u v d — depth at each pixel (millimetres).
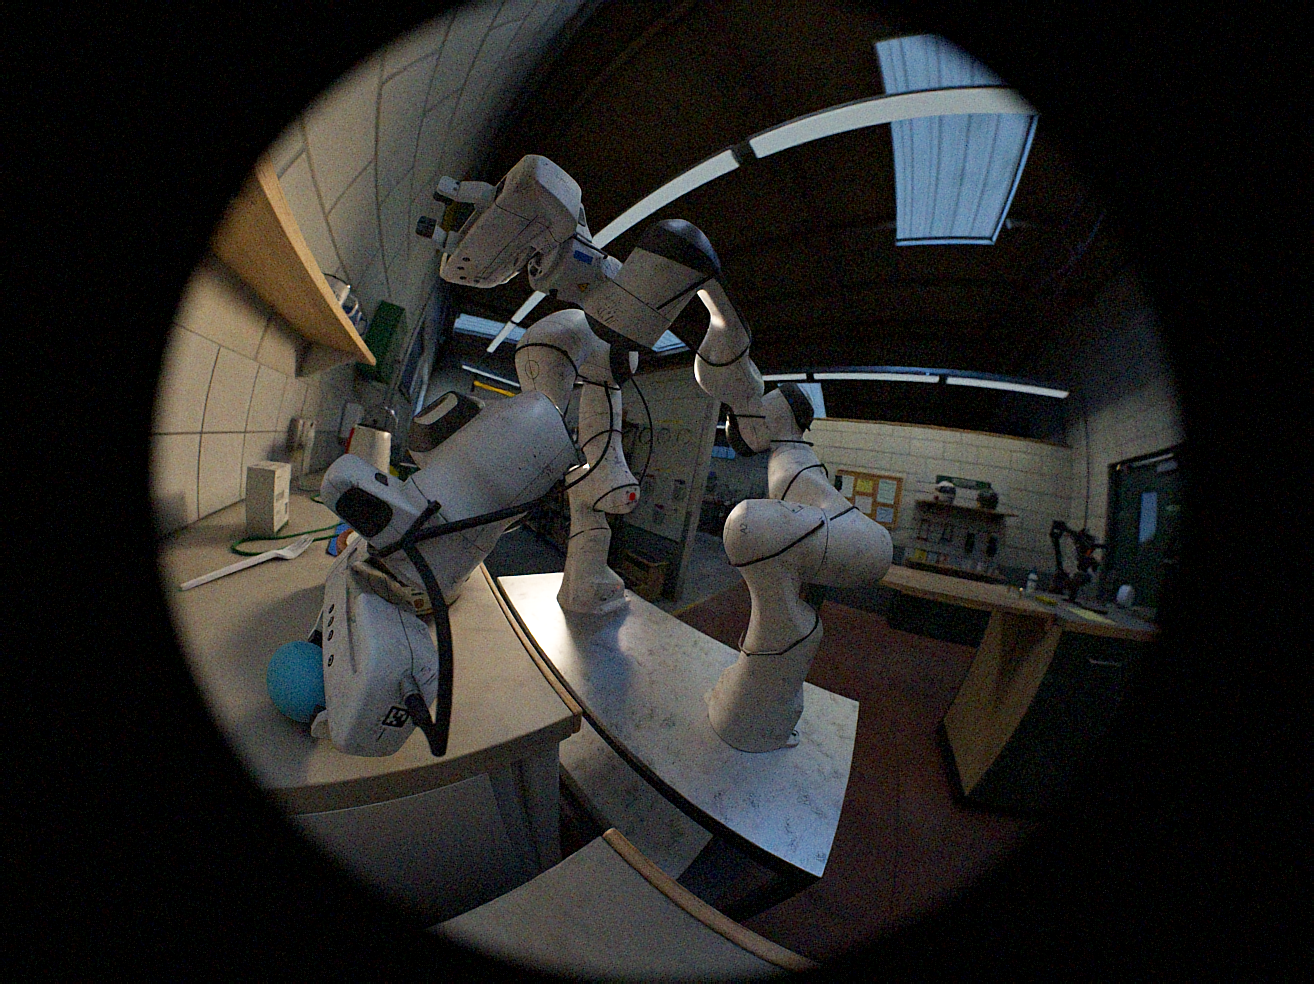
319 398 423
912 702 909
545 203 133
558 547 2859
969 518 1858
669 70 451
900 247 1416
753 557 302
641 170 1232
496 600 326
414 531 109
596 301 279
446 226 957
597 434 586
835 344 3691
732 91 555
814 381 4866
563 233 170
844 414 5500
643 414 2939
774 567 291
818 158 895
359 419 710
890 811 326
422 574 90
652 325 278
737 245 2059
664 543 2471
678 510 2401
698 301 3326
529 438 175
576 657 422
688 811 170
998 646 519
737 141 915
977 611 1423
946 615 1636
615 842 69
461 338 4358
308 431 347
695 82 522
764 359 4837
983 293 1279
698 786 195
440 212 738
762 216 1604
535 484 184
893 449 2560
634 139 949
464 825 74
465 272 199
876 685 1144
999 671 444
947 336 2361
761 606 309
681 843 272
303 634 91
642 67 430
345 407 646
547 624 503
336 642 71
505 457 161
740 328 363
